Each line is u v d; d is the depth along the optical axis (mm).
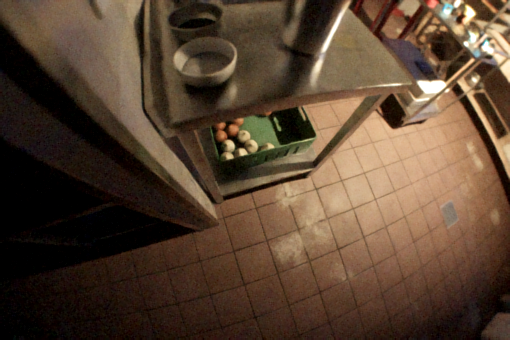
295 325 1021
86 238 871
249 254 1122
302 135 1105
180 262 1074
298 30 362
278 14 475
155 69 342
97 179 237
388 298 1093
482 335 951
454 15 872
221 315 1008
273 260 1124
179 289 1029
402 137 1468
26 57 68
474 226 1300
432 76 1169
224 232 1146
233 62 335
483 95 1558
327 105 1477
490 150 1608
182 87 370
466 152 1531
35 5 64
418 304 1086
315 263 1134
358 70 430
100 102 155
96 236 881
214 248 1115
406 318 1056
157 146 332
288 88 388
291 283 1091
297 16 333
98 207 470
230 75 362
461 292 1121
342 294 1089
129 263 1040
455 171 1439
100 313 926
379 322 1043
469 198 1375
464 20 792
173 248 1093
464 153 1521
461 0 720
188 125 363
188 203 501
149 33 339
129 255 1054
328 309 1057
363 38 481
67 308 898
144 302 985
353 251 1170
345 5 293
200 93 368
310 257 1142
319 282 1102
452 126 1607
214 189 875
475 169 1484
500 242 1279
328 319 1041
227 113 370
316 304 1064
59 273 954
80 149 170
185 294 1024
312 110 1448
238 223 1168
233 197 1210
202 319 992
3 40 51
